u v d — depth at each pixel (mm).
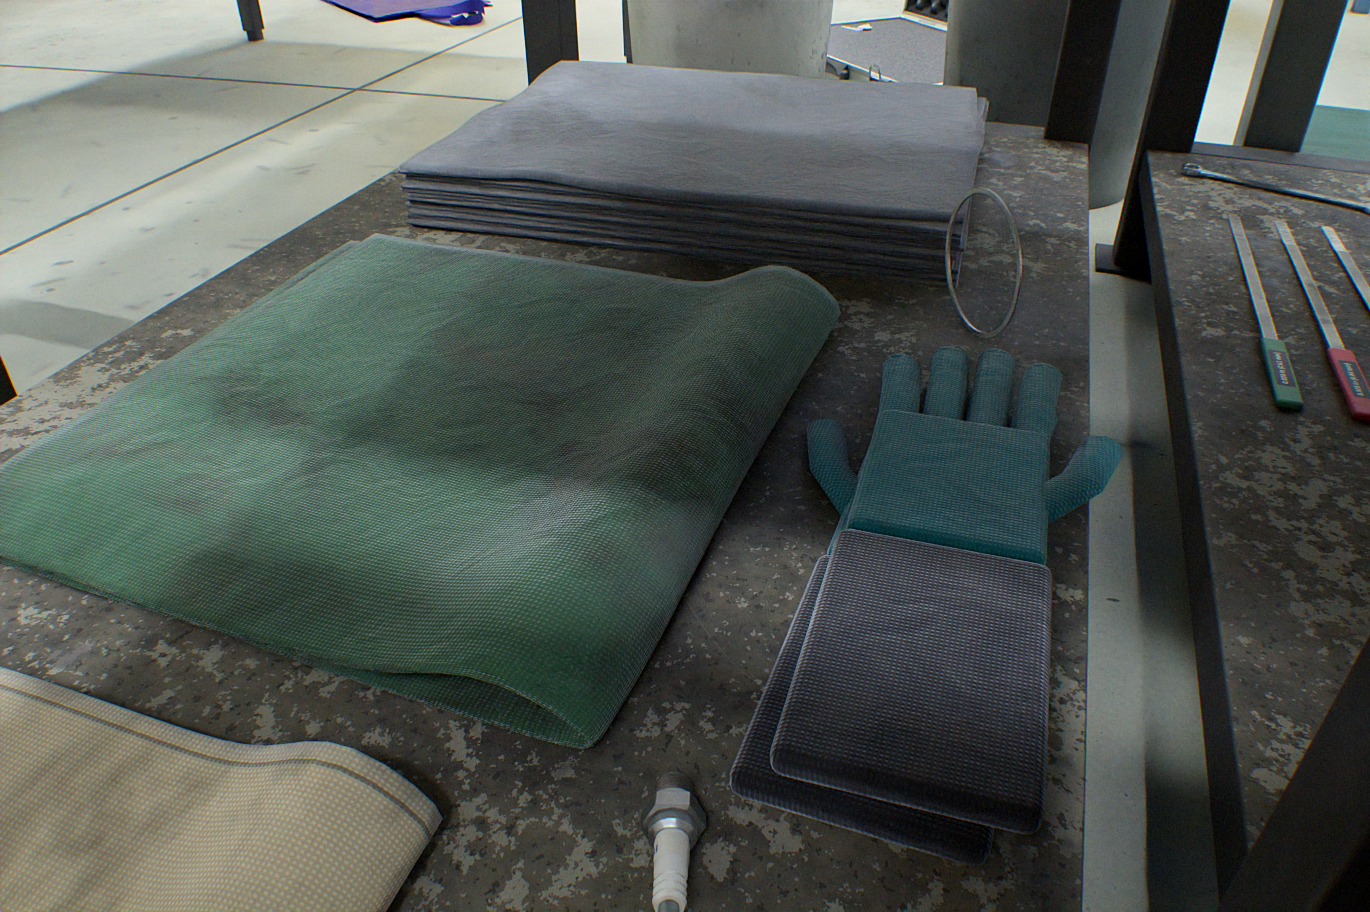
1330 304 727
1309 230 847
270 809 335
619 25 2196
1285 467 555
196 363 622
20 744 375
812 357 635
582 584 430
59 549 483
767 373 587
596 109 964
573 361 634
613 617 424
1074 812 371
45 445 547
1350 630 448
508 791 381
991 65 1194
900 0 2441
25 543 486
